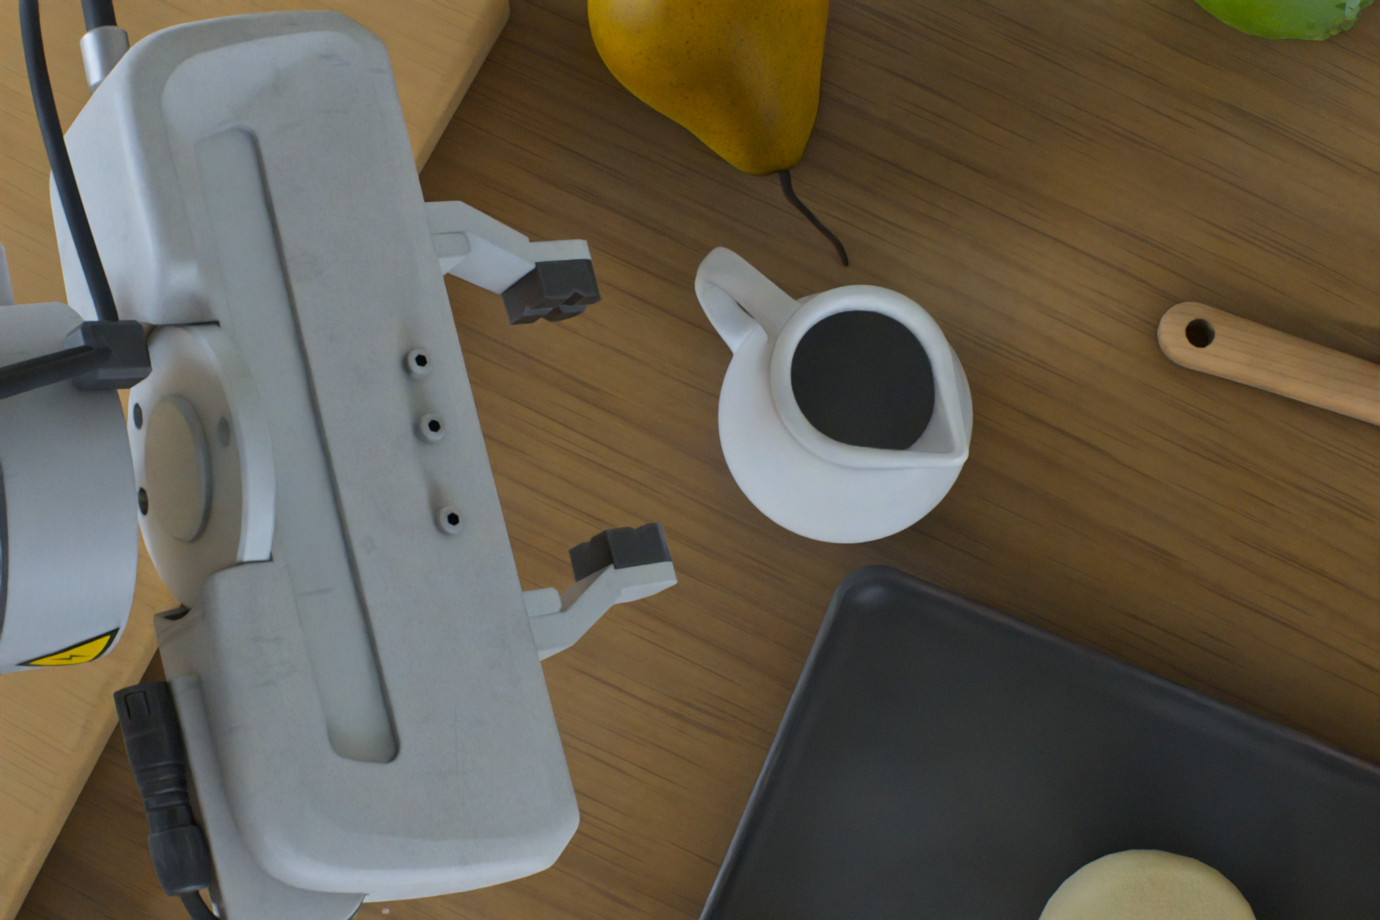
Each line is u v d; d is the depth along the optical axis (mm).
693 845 623
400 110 537
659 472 640
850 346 633
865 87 658
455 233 543
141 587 613
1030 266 650
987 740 624
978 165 654
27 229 629
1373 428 643
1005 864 619
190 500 492
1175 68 660
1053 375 645
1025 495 639
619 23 609
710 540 637
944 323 647
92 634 465
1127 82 659
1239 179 654
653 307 647
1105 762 624
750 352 594
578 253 561
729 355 645
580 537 637
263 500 478
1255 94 659
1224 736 624
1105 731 625
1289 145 656
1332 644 633
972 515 638
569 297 561
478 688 502
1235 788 623
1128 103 658
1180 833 621
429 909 620
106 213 499
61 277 627
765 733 628
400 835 481
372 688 492
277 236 510
